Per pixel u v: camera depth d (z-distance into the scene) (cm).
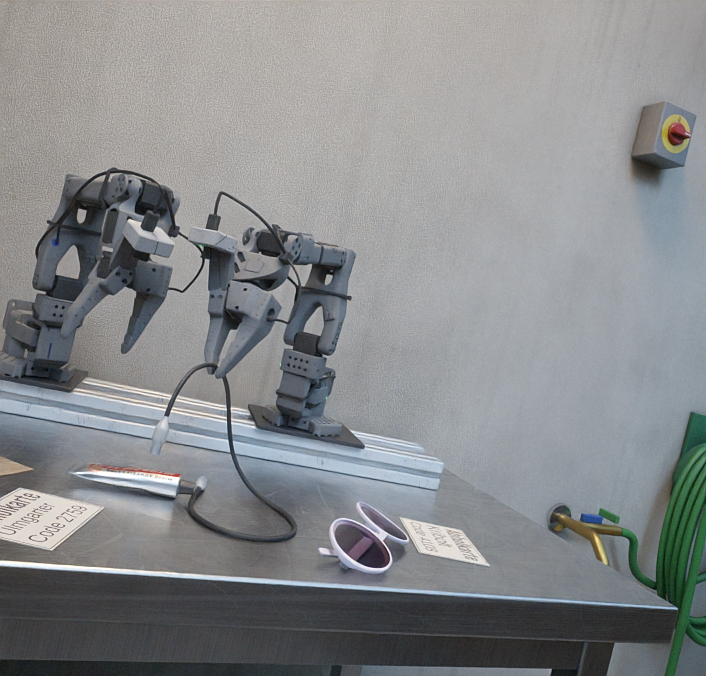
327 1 112.7
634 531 151.4
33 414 81.7
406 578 58.9
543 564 72.6
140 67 102.9
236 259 73.0
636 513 151.0
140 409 84.6
